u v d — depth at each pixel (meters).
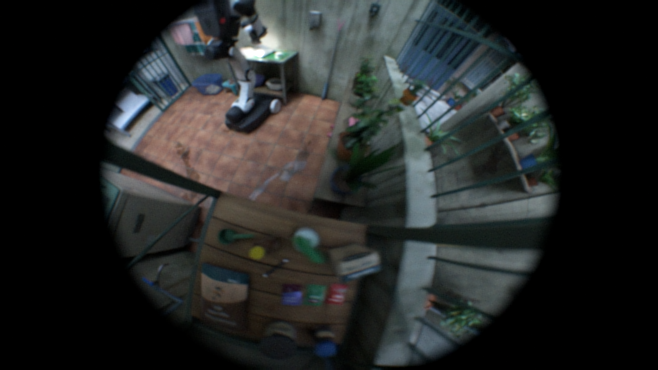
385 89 0.899
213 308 0.234
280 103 1.586
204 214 1.000
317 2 0.664
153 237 0.468
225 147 1.306
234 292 0.292
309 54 1.249
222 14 0.381
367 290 0.429
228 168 1.227
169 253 0.618
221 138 1.333
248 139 1.401
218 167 1.205
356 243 0.468
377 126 0.558
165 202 0.580
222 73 1.503
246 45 1.106
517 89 0.154
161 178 0.189
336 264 0.316
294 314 0.322
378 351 0.199
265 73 1.549
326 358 0.241
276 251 0.410
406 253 0.350
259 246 0.293
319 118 1.722
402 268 0.328
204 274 0.296
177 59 1.038
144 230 0.411
